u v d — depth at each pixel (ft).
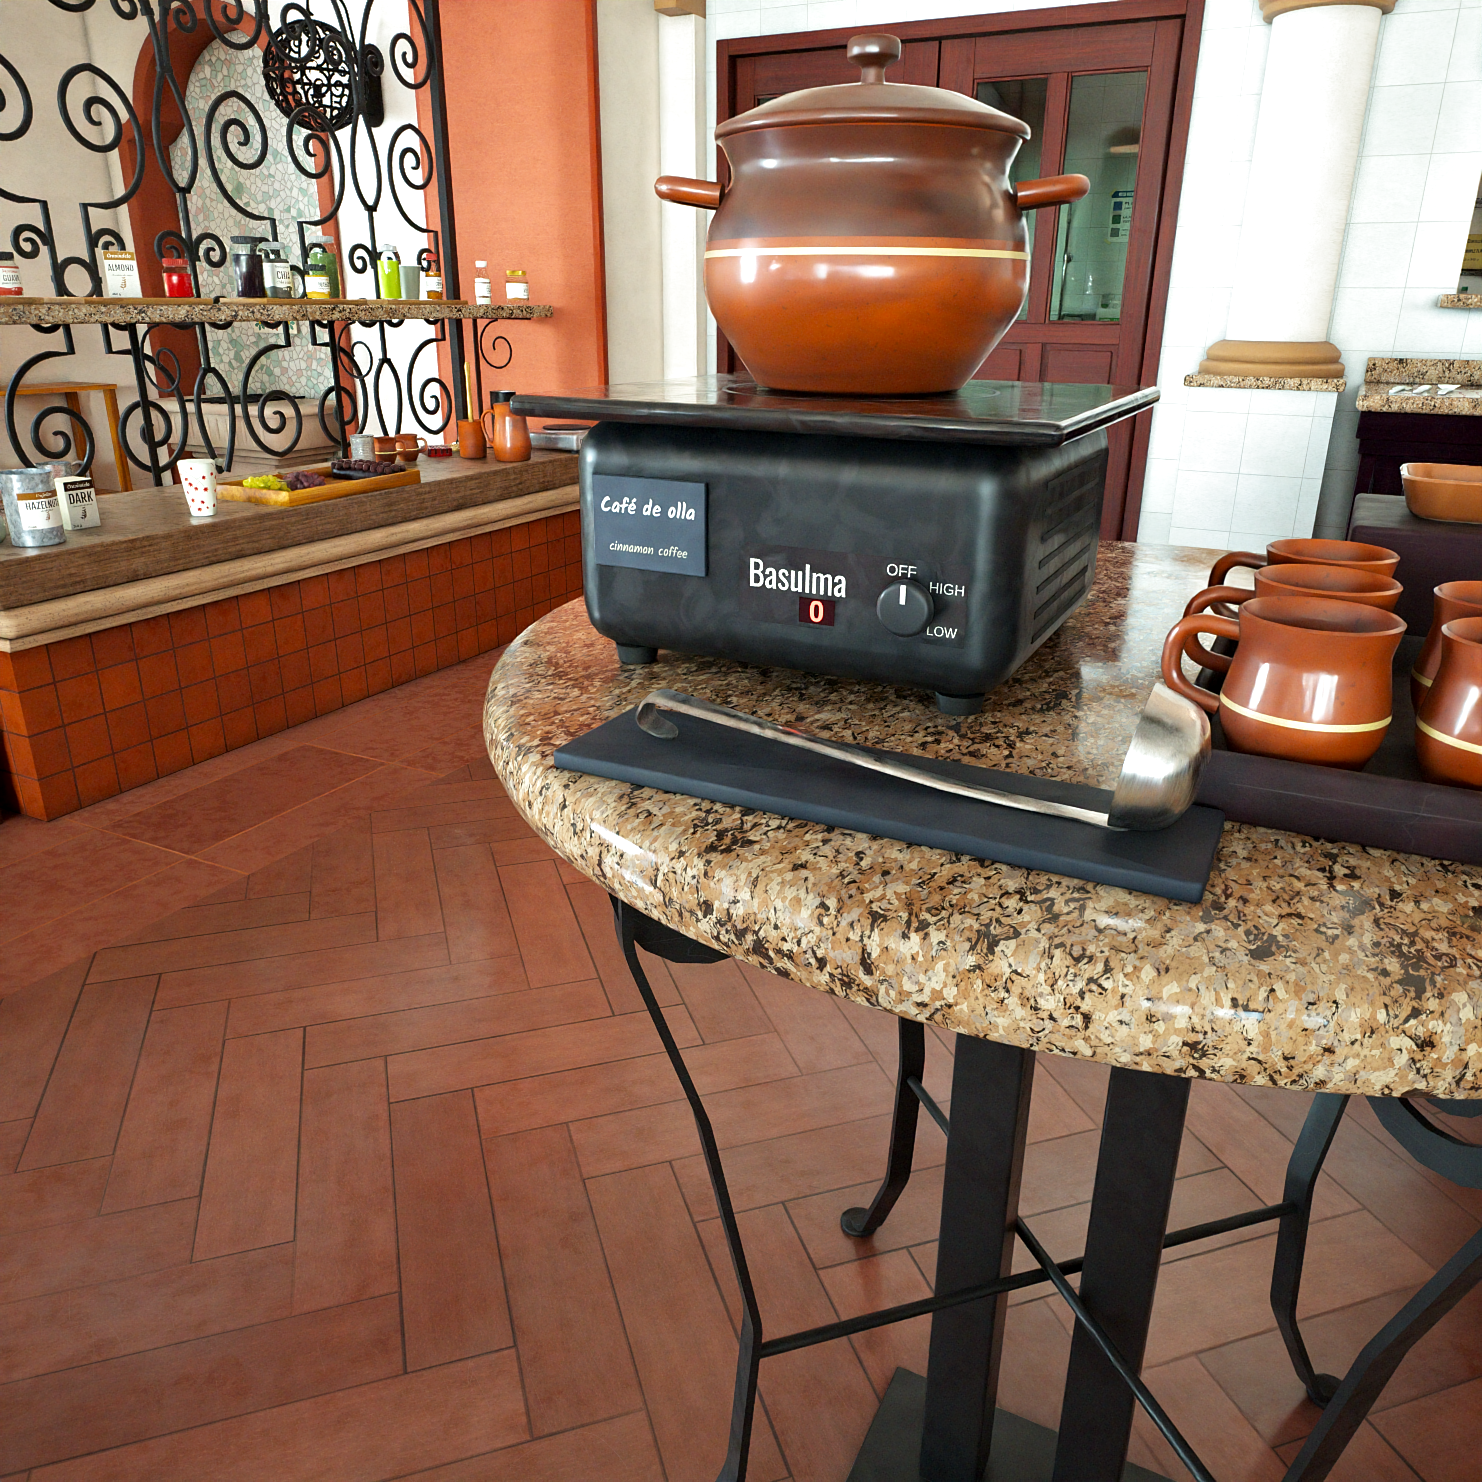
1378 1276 4.810
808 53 14.781
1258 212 12.601
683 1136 5.580
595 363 15.194
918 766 2.041
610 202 14.852
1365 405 11.282
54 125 18.074
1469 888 1.700
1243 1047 1.459
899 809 1.867
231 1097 5.823
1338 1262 4.878
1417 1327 2.190
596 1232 5.001
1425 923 1.603
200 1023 6.413
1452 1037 1.429
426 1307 4.622
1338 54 11.791
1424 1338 4.523
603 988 6.773
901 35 14.121
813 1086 5.943
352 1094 5.853
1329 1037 1.440
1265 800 1.871
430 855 8.370
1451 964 1.503
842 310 2.305
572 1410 4.199
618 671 2.658
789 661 2.477
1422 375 12.794
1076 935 1.564
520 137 14.662
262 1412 4.181
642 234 15.608
